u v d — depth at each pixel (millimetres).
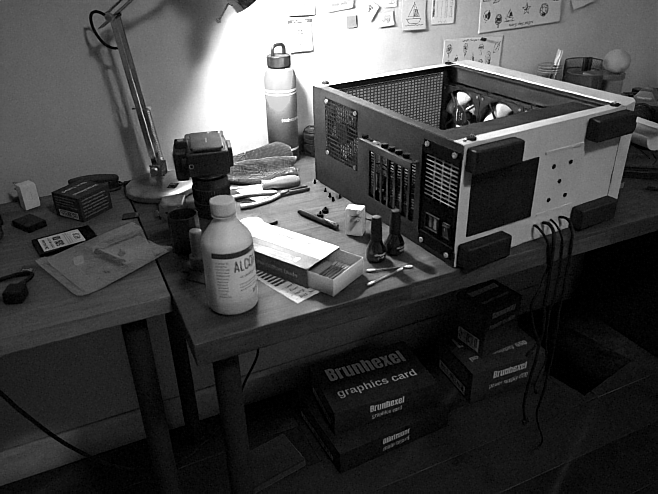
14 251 1043
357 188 1153
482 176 897
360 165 1121
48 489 1503
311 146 1401
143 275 959
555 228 1049
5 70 1148
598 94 1080
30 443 1508
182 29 1252
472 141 868
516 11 1582
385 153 1006
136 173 1339
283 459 1536
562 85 1145
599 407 1705
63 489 1501
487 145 863
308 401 1657
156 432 1044
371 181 1121
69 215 1150
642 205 1139
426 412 1608
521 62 1663
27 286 938
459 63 1347
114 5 1100
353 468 1536
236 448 949
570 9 1657
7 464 1498
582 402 1725
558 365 1869
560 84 1153
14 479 1525
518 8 1581
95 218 1155
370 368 1660
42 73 1177
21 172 1237
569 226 1068
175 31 1247
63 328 854
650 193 1187
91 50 1196
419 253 996
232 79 1341
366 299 888
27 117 1198
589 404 1716
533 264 1015
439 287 942
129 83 1150
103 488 1501
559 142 960
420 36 1495
